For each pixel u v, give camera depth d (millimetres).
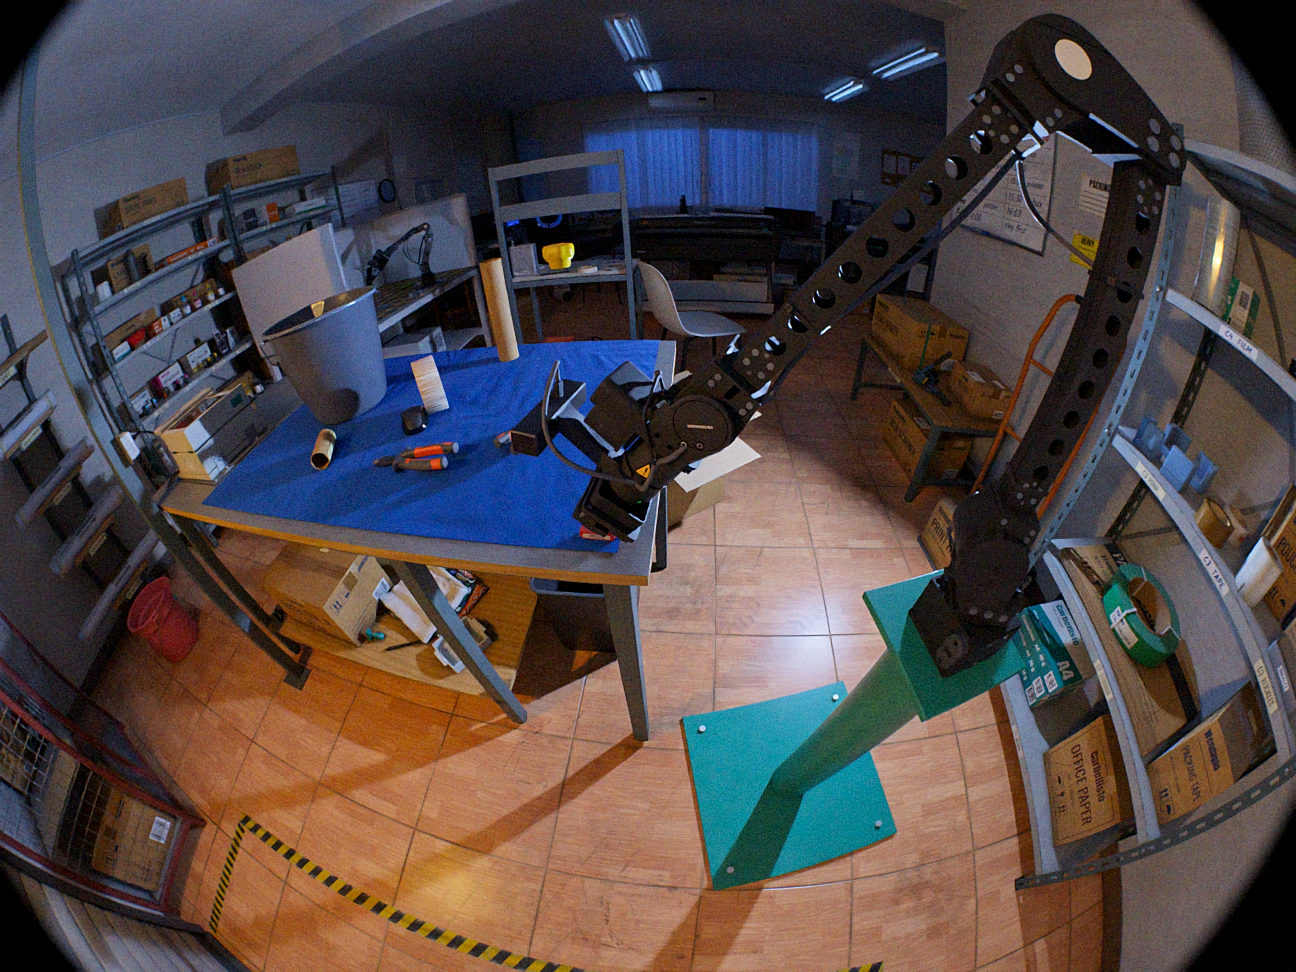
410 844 792
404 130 3318
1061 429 211
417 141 3601
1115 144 87
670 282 3827
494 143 5109
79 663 761
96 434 458
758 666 1223
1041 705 782
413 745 1041
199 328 1743
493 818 885
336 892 616
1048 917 311
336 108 2286
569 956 580
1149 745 291
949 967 351
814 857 734
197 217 1415
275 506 642
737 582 1487
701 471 1441
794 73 3115
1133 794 263
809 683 1153
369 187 3100
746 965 533
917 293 4841
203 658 1170
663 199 5487
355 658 1071
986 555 278
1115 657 490
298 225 2411
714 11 1779
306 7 727
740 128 4610
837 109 4150
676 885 735
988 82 105
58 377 718
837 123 4298
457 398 899
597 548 533
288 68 1146
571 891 730
